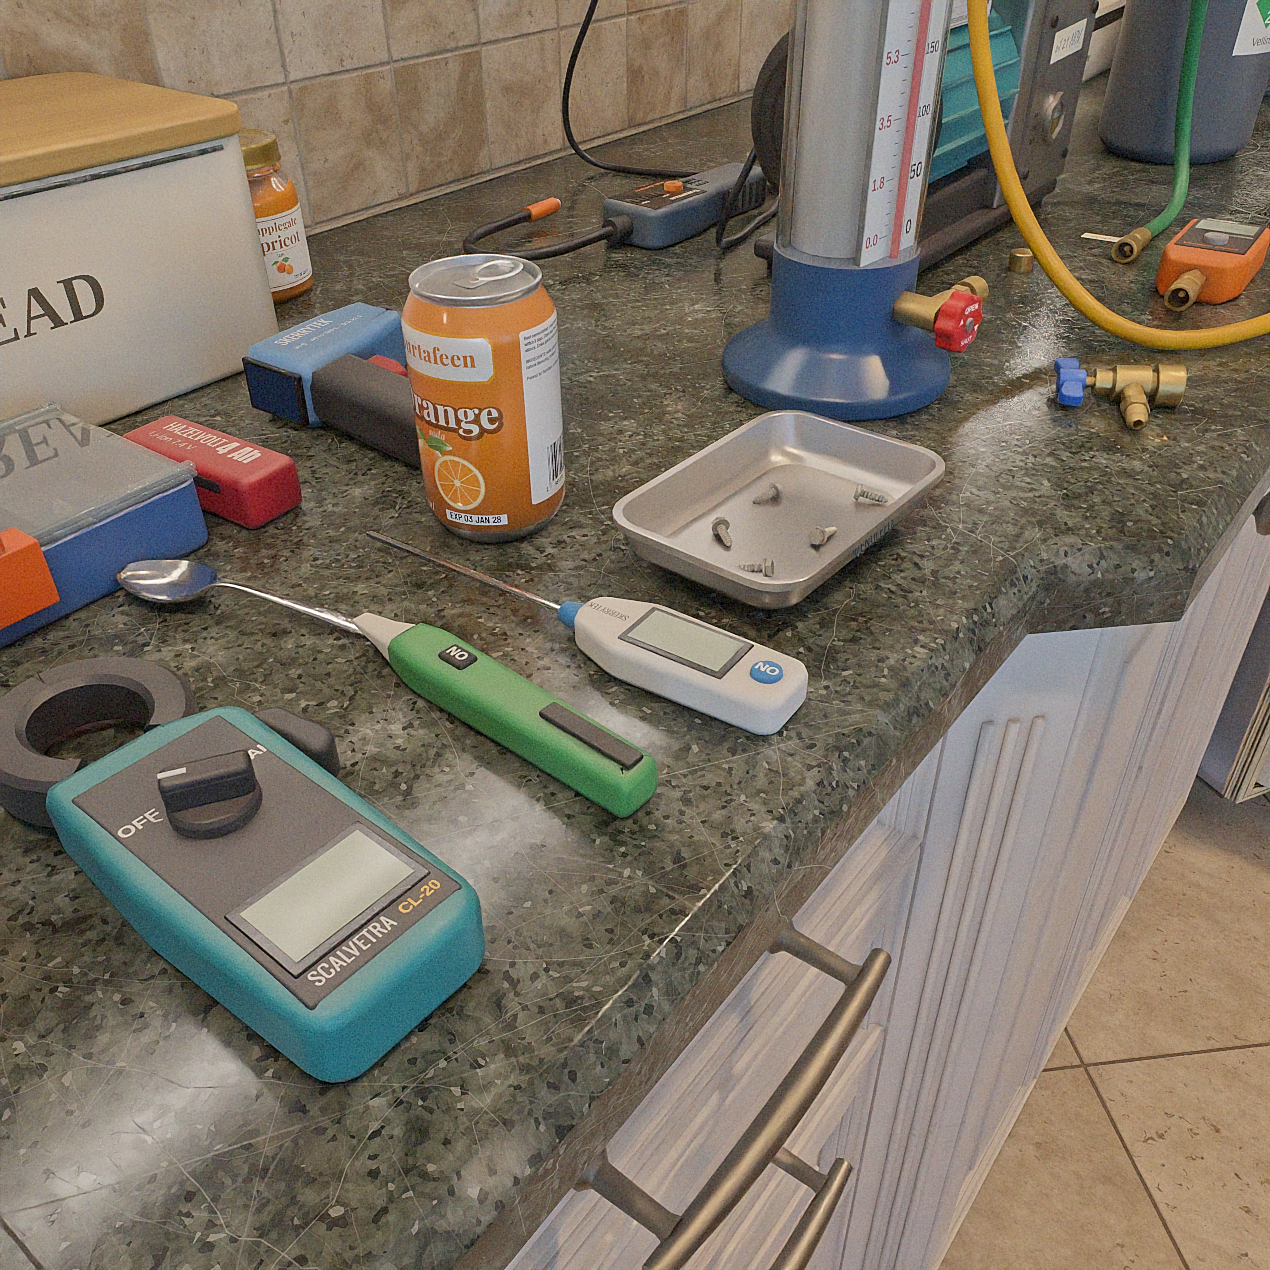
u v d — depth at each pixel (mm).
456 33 945
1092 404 628
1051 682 570
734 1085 502
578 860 360
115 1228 269
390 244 878
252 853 324
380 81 902
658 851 363
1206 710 1242
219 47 789
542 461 497
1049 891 730
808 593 456
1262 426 603
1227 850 1576
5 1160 283
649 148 1115
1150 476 561
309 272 785
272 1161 282
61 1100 296
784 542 498
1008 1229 1162
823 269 595
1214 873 1542
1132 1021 1357
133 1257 264
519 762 398
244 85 813
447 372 463
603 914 343
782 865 369
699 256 846
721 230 820
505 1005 317
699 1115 488
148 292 612
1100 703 630
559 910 344
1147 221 897
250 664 446
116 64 739
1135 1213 1175
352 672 441
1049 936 835
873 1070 746
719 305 762
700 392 649
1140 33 995
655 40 1144
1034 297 765
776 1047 553
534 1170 290
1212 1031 1346
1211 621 953
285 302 777
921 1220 891
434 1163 281
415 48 918
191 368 648
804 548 493
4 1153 285
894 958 678
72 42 714
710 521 513
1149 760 970
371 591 487
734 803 380
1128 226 888
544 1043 307
